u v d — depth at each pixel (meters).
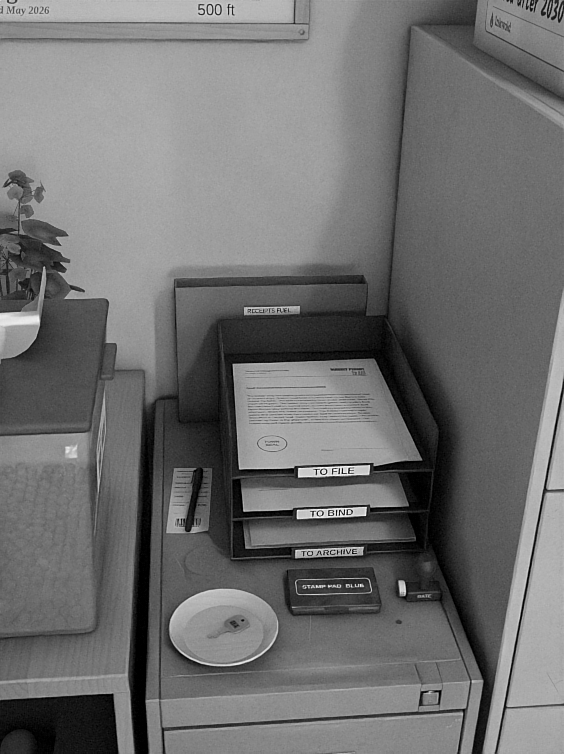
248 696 1.048
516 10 1.055
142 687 1.284
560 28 0.935
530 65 1.020
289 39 1.372
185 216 1.498
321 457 1.215
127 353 1.602
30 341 1.021
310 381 1.395
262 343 1.472
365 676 1.075
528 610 1.026
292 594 1.171
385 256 1.563
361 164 1.486
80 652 1.032
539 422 0.916
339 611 1.160
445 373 1.244
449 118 1.191
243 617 1.146
